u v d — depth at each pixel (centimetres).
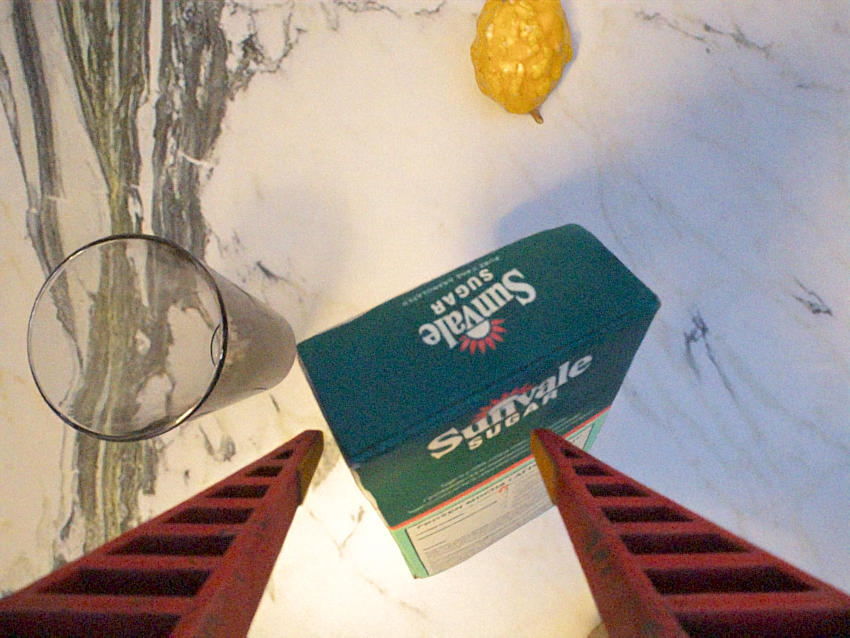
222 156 37.9
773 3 37.1
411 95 37.7
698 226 36.1
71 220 38.0
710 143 36.5
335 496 35.7
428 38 38.0
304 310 36.8
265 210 37.5
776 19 37.0
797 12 36.9
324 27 38.4
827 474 34.4
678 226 36.1
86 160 38.4
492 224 36.7
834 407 34.7
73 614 7.2
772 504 34.4
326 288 36.8
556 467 12.4
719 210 36.1
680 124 36.7
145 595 8.4
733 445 34.8
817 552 34.1
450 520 19.2
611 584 8.7
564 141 36.9
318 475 35.9
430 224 36.9
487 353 13.2
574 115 37.0
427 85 37.7
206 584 7.8
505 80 32.5
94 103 38.7
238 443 36.3
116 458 36.5
